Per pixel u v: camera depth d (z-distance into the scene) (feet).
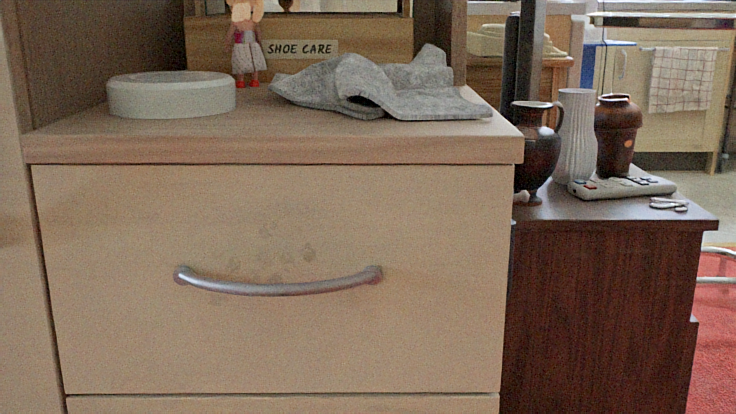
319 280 1.812
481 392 1.945
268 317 1.842
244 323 1.846
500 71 6.198
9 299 1.816
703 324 6.497
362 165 1.722
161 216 1.754
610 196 4.063
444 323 1.854
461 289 1.825
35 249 1.776
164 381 1.896
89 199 1.738
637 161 12.029
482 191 1.745
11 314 1.829
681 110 11.587
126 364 1.878
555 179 4.414
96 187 1.729
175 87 1.876
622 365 4.011
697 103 11.413
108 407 1.918
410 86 2.270
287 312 1.838
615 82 11.406
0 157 1.702
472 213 1.762
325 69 2.088
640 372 4.027
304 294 1.703
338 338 1.863
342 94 1.830
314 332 1.857
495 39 6.105
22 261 1.785
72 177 1.720
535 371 4.015
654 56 11.111
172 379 1.894
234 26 2.460
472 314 1.847
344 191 1.740
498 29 6.111
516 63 4.359
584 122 4.247
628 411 4.104
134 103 1.884
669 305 3.900
